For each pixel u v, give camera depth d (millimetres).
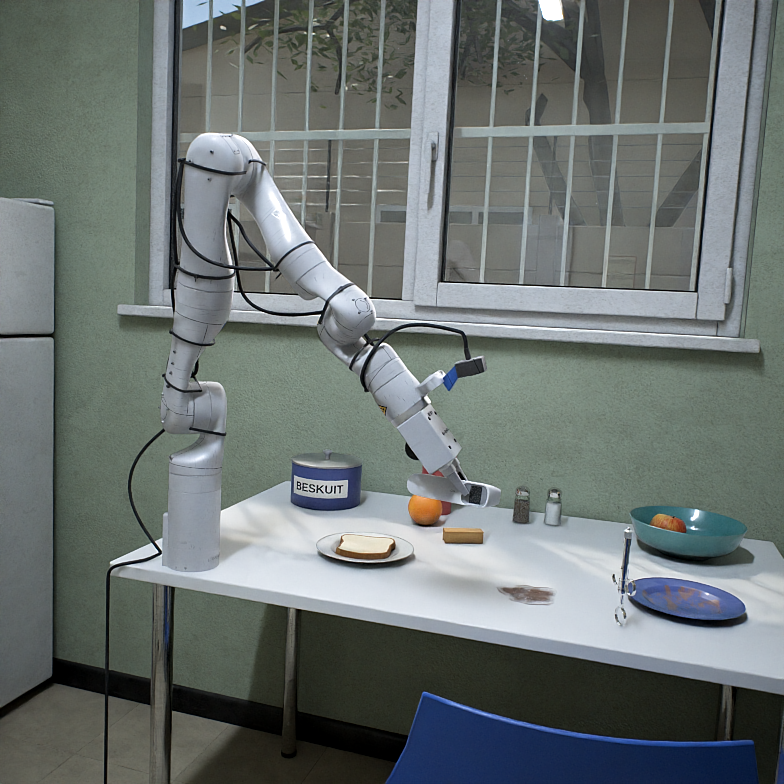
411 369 1980
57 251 2276
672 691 1853
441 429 1215
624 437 1836
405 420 1193
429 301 1994
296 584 1324
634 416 1825
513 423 1913
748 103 1752
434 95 1943
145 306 2157
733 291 1795
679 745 750
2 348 2064
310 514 1772
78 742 2094
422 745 827
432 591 1324
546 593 1341
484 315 1976
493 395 1922
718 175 1764
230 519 1698
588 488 1871
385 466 2024
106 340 2252
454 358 1943
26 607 2227
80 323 2274
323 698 2139
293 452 2101
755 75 1743
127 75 2154
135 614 2305
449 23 1916
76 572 2358
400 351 1985
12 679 2198
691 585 1381
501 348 1905
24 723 2172
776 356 1722
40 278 2175
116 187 2196
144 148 2197
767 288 1715
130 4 2132
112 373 2255
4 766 1972
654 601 1319
